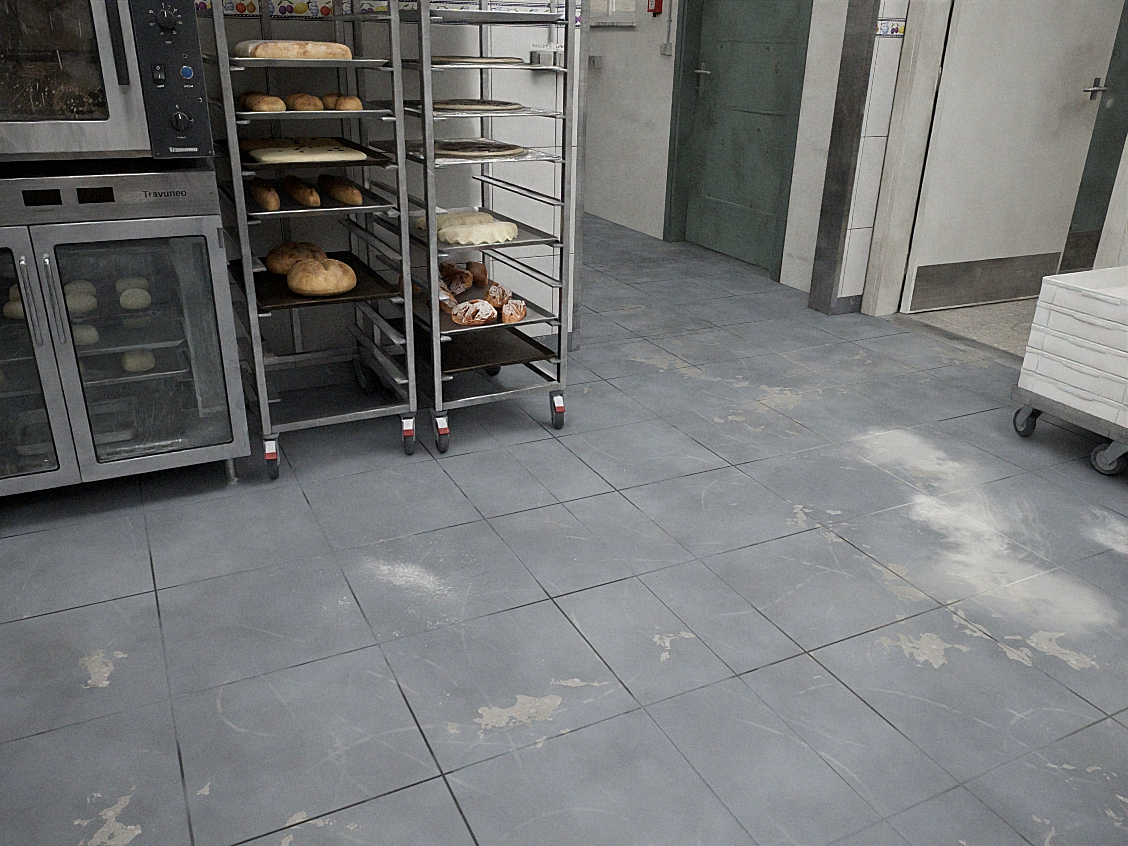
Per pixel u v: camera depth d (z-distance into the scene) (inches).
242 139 110.81
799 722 68.02
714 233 218.15
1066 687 72.50
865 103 155.45
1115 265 127.16
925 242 166.62
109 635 75.87
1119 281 117.52
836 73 169.04
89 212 83.10
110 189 83.13
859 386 135.32
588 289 184.03
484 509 97.55
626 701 69.74
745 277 196.45
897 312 173.32
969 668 74.39
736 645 76.52
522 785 61.68
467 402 110.14
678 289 185.69
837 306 170.04
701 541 92.33
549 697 69.97
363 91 113.91
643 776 62.68
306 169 118.43
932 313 173.23
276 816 58.79
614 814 59.56
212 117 111.27
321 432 115.34
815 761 64.37
